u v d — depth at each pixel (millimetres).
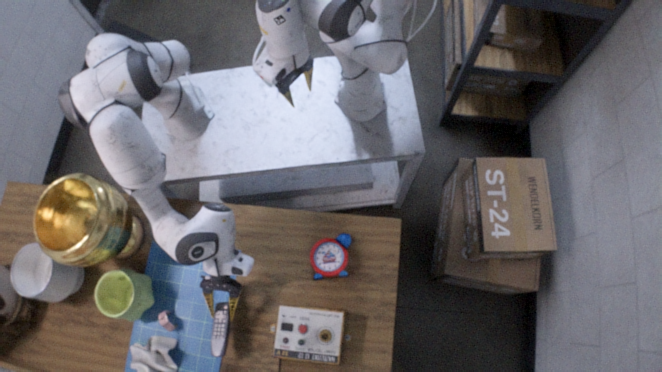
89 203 1123
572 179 1484
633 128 1100
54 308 1150
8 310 1027
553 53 1566
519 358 1717
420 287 1848
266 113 1347
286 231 1190
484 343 1750
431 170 2023
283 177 1788
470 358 1733
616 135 1194
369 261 1149
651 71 1008
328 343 1027
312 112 1338
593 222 1304
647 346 930
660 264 930
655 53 985
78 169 2143
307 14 754
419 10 2346
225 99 1374
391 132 1300
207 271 970
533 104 1880
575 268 1397
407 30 2302
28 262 1082
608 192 1225
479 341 1754
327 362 1012
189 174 1294
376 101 1255
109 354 1100
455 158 2036
